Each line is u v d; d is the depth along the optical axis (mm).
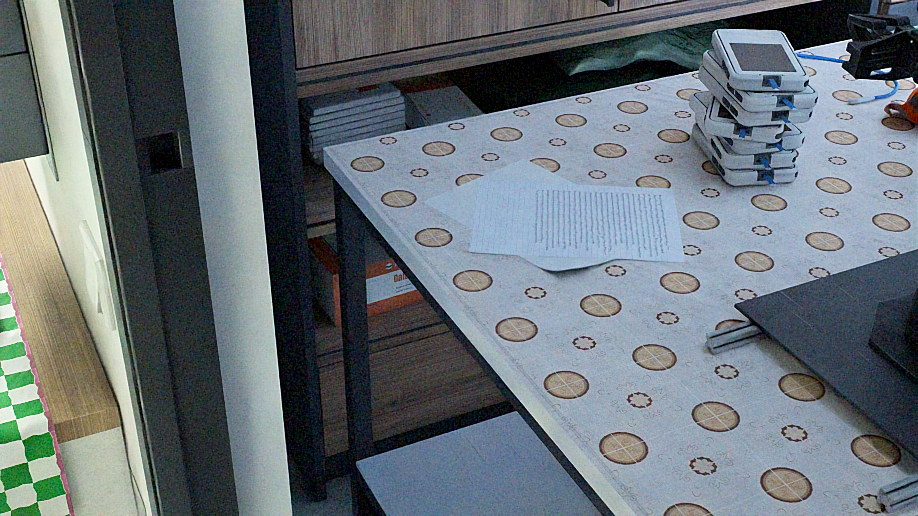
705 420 1332
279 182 2113
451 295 1542
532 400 1376
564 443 1324
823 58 2221
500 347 1446
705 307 1523
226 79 1042
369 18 1956
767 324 1447
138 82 960
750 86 1710
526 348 1445
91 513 1358
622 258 1619
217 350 1124
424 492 2136
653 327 1485
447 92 2391
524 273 1589
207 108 1048
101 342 1321
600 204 1748
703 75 1850
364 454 2207
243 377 1210
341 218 1931
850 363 1381
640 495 1229
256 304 1173
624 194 1775
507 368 1422
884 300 1477
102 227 1033
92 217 1099
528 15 2094
